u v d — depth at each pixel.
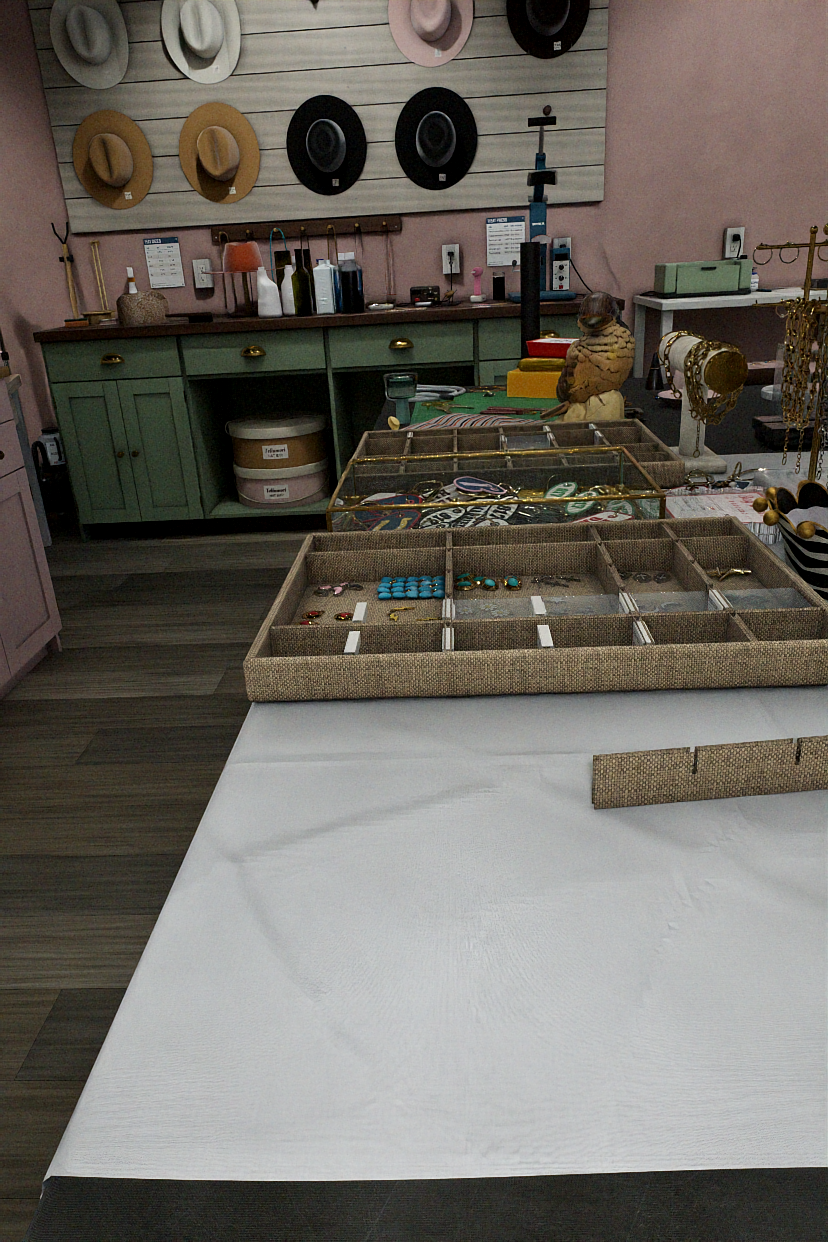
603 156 3.751
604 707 0.485
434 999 0.302
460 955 0.320
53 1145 1.230
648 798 0.397
